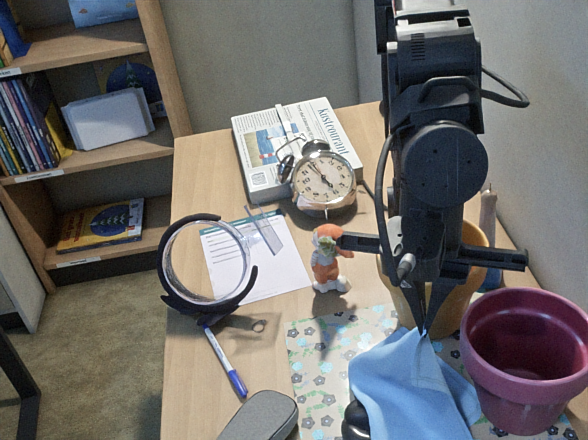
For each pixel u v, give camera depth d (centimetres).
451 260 56.2
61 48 178.5
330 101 224.6
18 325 209.6
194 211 115.6
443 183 47.4
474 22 98.5
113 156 194.4
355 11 201.0
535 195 87.1
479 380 67.2
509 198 97.0
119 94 192.1
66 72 205.3
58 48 178.8
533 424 69.8
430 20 53.7
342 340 87.1
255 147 124.1
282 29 206.7
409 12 53.2
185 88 215.0
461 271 56.6
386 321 88.7
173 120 186.5
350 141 127.0
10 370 176.6
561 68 73.3
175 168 128.1
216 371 86.0
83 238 218.9
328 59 214.9
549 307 72.8
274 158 120.1
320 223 107.9
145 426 172.9
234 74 214.1
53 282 221.9
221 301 93.7
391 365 69.6
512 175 94.2
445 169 47.1
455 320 82.4
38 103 186.6
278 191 113.7
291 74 216.6
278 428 73.1
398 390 75.6
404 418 73.3
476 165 46.7
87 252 216.9
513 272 92.8
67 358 196.5
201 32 204.1
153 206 233.0
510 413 68.9
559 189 79.4
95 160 193.9
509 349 77.1
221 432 72.3
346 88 222.3
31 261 214.1
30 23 194.6
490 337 75.7
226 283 99.3
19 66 172.4
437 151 46.7
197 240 108.8
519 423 70.0
